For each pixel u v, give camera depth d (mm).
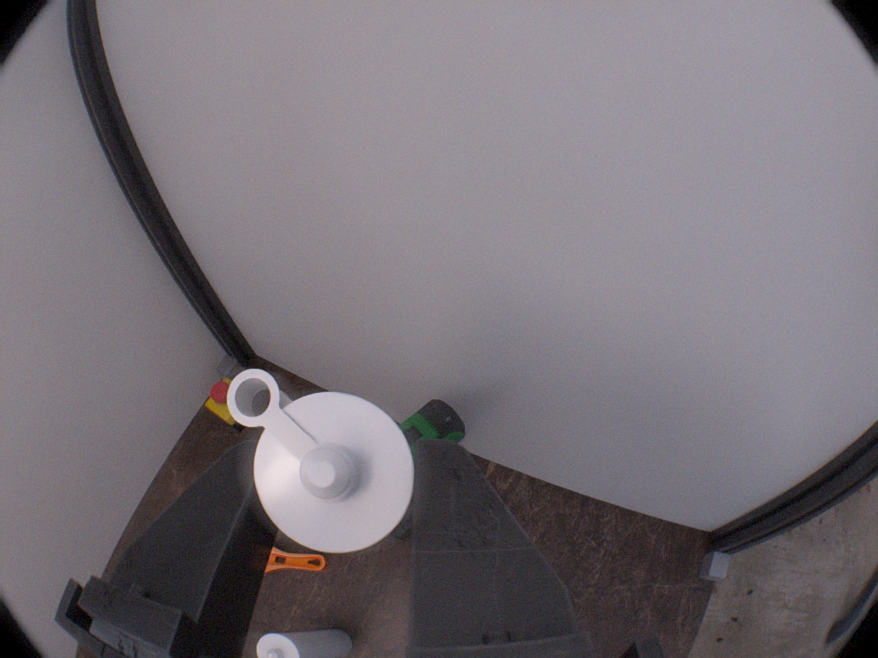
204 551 81
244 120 291
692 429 333
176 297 594
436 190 272
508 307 331
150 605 56
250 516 101
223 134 316
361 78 222
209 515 93
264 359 773
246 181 357
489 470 609
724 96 134
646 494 479
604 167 202
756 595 849
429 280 351
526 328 341
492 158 232
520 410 452
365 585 508
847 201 120
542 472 566
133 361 536
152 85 293
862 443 197
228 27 214
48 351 370
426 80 207
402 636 457
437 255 323
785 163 136
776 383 239
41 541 331
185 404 670
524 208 251
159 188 454
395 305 405
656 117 164
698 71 132
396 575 517
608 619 441
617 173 201
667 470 409
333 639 400
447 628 67
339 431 114
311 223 364
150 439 598
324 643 367
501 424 502
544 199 238
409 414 618
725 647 760
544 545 527
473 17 165
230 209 410
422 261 336
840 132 98
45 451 370
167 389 620
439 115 224
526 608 70
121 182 412
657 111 161
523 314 329
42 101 226
